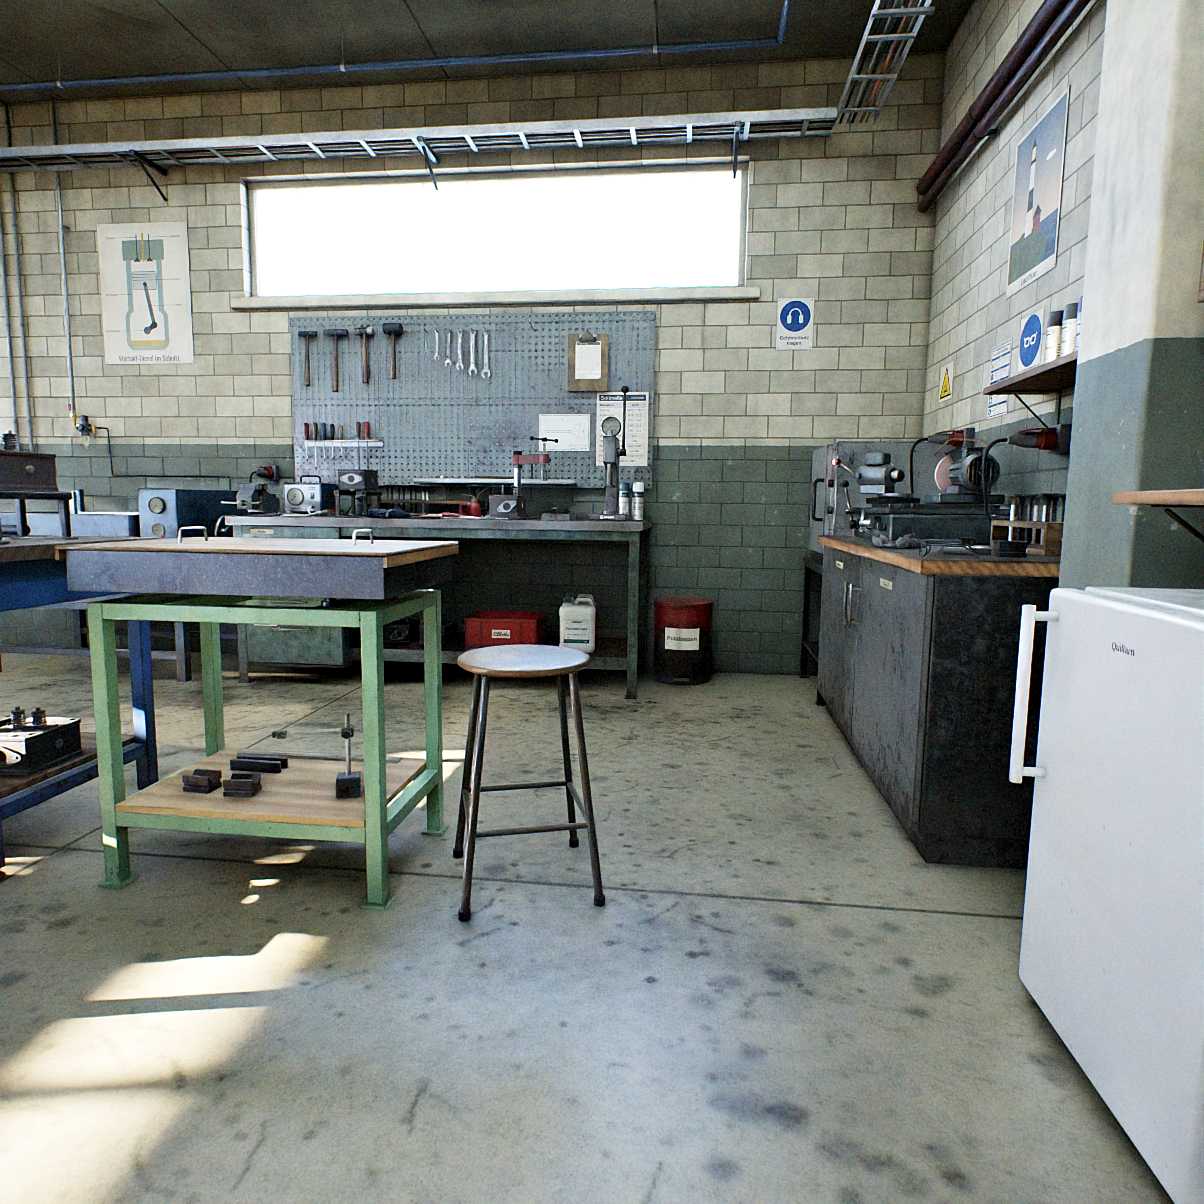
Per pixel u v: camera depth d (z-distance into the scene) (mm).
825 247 4195
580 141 4168
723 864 2102
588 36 3925
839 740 3234
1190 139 1486
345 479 4148
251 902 1873
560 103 4277
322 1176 1115
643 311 4328
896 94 4064
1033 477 2835
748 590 4463
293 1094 1269
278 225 4653
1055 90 2740
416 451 4583
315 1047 1379
